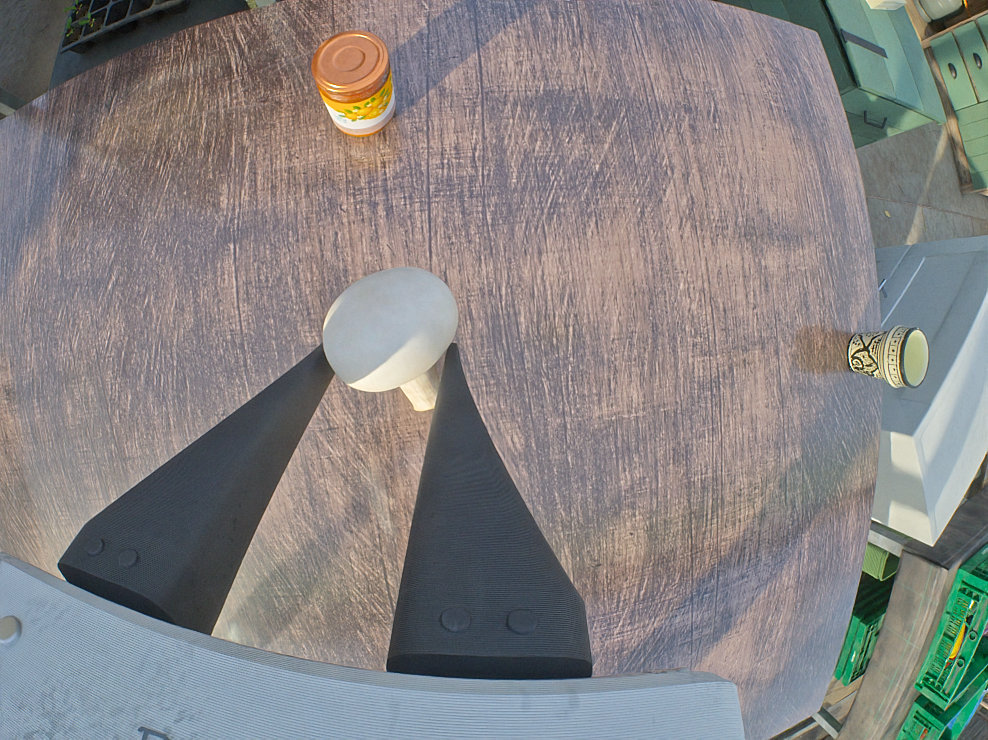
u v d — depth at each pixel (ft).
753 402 1.715
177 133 1.373
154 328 1.426
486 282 1.556
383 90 1.200
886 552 3.354
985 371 2.067
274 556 1.540
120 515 0.234
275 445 0.363
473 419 0.377
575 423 1.628
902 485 2.235
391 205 1.499
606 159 1.570
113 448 1.431
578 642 0.199
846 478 1.829
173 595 0.206
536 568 0.238
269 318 1.480
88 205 1.341
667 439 1.677
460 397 0.408
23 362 1.341
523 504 0.292
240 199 1.433
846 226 1.726
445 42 1.468
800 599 1.861
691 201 1.620
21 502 1.370
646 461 1.673
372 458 1.556
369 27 1.428
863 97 2.766
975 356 2.030
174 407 1.457
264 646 1.559
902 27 2.540
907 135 4.658
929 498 2.041
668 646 1.771
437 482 0.303
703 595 1.766
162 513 0.244
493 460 0.329
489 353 1.575
